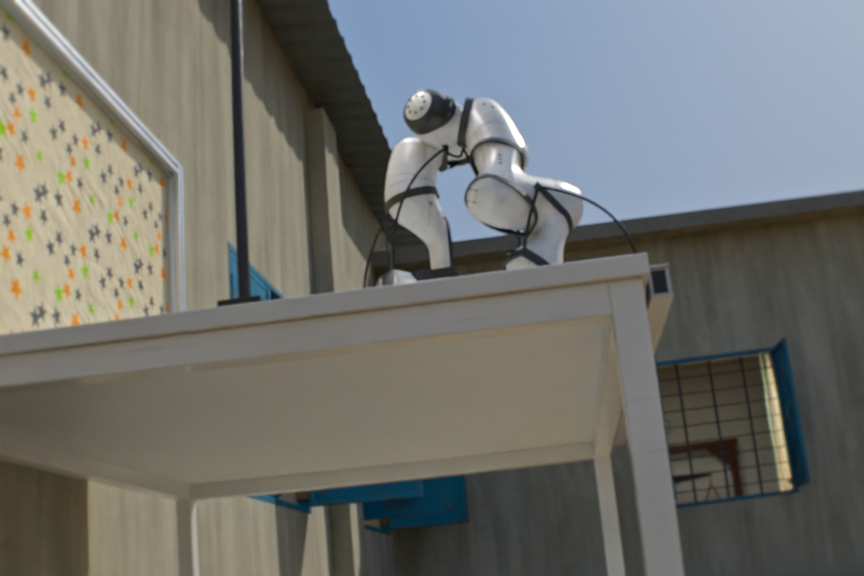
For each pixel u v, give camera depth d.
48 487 2.576
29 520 2.453
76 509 2.712
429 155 2.302
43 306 2.291
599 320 1.340
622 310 1.315
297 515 4.977
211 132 4.384
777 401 7.695
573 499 7.709
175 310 3.094
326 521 5.554
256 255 4.862
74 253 2.487
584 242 8.062
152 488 2.643
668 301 1.379
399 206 2.148
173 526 3.385
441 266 2.256
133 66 3.551
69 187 2.502
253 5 5.376
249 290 1.416
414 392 1.911
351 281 7.223
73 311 2.442
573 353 1.721
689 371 13.440
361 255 7.766
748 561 7.413
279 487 2.883
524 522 7.709
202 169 4.201
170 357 1.376
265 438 2.260
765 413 13.158
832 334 7.787
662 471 1.253
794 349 7.795
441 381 1.838
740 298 7.960
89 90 2.651
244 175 1.464
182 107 4.036
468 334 1.346
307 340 1.358
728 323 7.919
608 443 2.536
